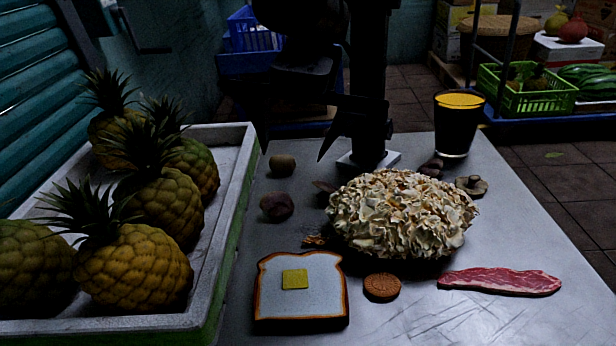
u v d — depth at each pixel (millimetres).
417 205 539
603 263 1386
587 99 2051
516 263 553
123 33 1586
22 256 449
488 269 536
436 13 3091
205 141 879
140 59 1712
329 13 335
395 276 532
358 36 638
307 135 2377
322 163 819
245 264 584
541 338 455
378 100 434
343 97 432
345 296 495
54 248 482
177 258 477
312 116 2064
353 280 545
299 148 880
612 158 1956
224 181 755
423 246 519
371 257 581
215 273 488
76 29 1155
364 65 655
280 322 473
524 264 551
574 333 457
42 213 659
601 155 1985
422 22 3196
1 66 903
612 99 2025
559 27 2539
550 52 2407
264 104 429
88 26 1267
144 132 486
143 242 449
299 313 479
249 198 717
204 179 651
